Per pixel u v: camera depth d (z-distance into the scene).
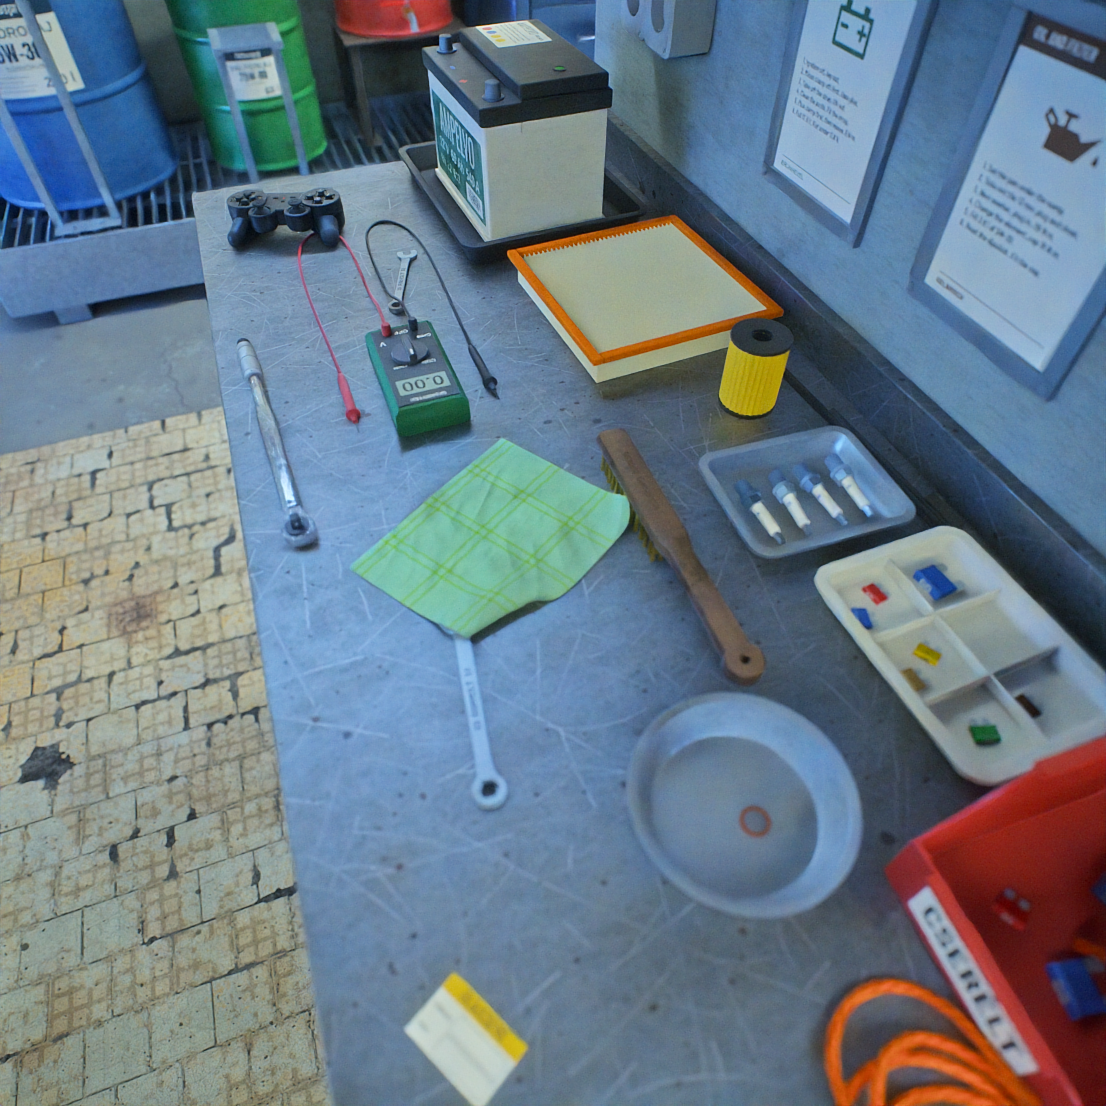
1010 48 0.550
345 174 1.173
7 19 2.018
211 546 1.844
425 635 0.621
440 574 0.661
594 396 0.821
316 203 1.014
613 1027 0.443
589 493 0.724
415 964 0.465
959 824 0.456
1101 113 0.508
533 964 0.465
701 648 0.613
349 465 0.751
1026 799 0.464
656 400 0.817
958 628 0.623
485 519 0.703
